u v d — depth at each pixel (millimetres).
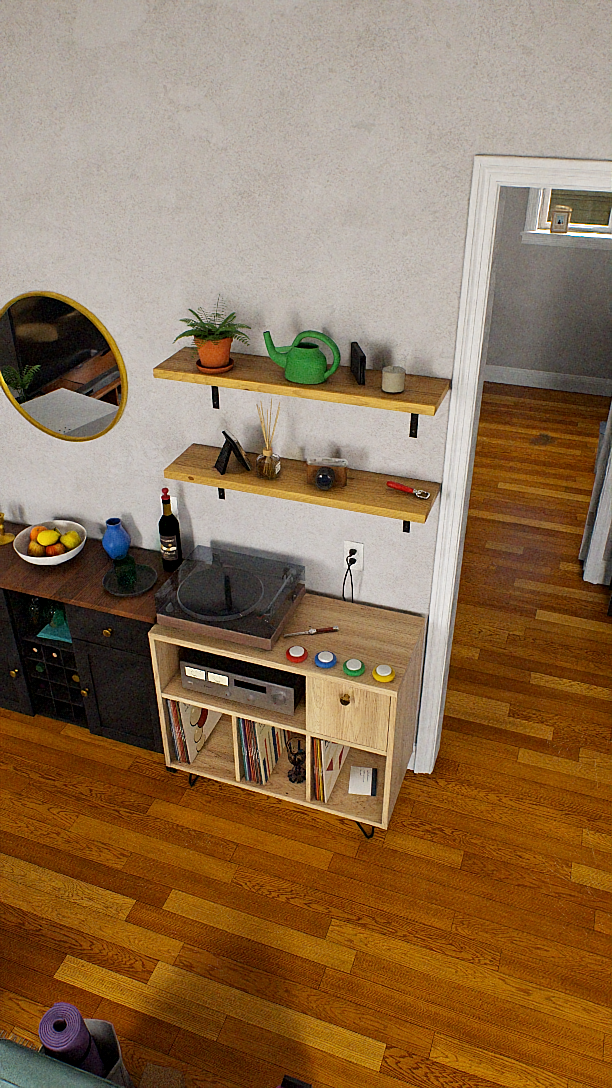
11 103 2464
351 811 2950
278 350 2413
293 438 2723
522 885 2862
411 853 2974
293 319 2508
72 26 2286
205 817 3112
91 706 3219
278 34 2118
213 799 3185
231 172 2343
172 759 3157
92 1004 2516
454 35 1985
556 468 5540
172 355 2610
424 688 3050
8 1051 1836
